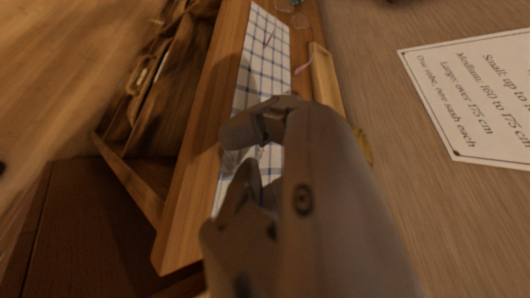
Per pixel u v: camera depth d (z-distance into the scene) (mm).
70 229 230
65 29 710
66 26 716
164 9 988
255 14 310
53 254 189
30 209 269
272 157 210
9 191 491
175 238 123
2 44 585
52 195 312
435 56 347
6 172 500
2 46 583
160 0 1069
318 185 58
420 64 357
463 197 252
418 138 310
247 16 293
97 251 199
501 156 246
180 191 136
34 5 675
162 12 972
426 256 249
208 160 159
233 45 242
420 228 264
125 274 174
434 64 342
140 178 212
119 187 373
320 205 53
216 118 181
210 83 192
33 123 565
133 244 214
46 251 192
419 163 296
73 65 685
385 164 323
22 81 583
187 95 411
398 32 416
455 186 261
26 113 563
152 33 886
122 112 498
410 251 260
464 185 256
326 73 423
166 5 1008
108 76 747
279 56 311
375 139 350
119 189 363
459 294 221
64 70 662
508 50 287
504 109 263
